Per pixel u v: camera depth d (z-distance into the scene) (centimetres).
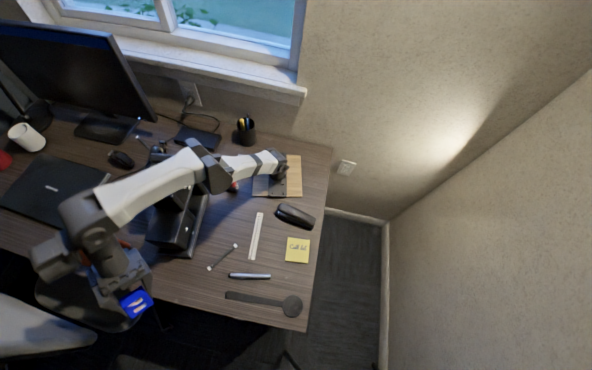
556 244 51.3
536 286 53.6
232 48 74.2
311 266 72.3
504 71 56.2
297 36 67.2
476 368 63.8
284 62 75.6
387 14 51.4
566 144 53.5
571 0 39.5
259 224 76.6
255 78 72.9
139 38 75.8
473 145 81.2
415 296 105.3
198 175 44.7
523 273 58.1
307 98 78.0
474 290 73.2
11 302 60.1
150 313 116.2
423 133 81.4
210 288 64.9
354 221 161.2
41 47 56.2
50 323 57.0
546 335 47.8
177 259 67.4
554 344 45.5
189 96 85.3
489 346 61.9
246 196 81.2
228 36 76.3
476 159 86.6
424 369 85.7
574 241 47.3
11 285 93.5
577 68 50.2
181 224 62.3
